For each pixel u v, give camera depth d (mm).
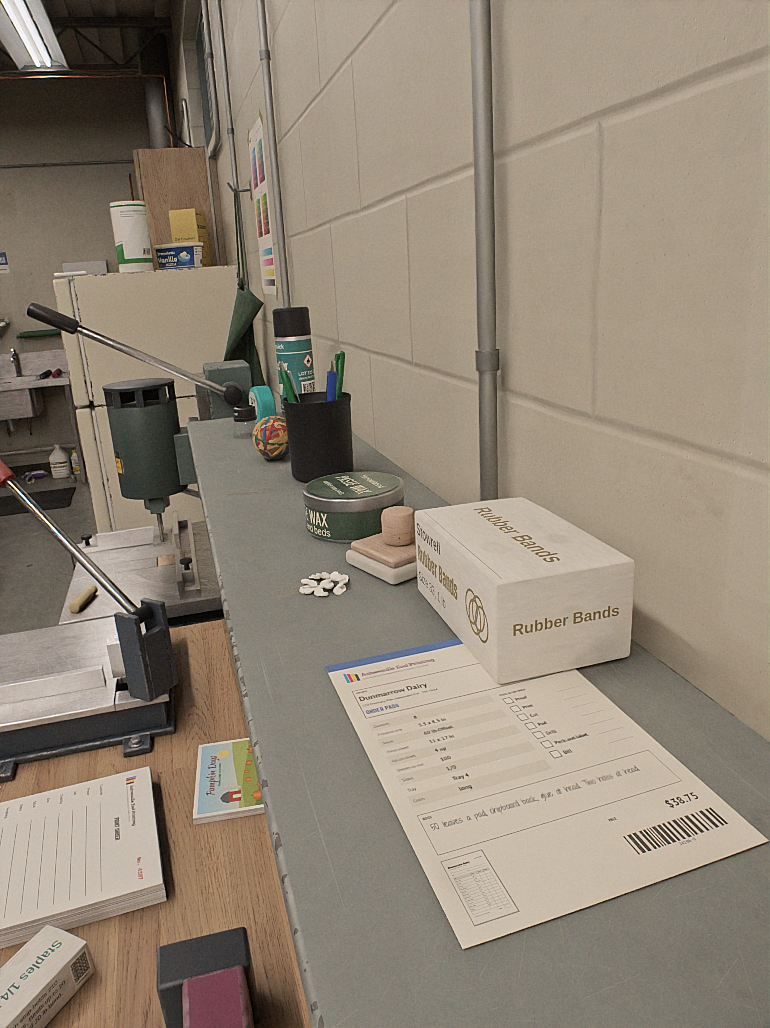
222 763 978
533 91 538
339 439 847
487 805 324
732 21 348
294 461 862
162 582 1623
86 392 2409
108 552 1831
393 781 344
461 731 378
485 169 596
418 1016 231
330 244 1233
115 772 985
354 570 599
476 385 724
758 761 341
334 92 1073
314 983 245
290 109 1395
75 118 5811
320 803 333
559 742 364
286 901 285
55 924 729
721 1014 224
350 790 341
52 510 5378
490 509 526
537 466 623
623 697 400
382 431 1083
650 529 479
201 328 2455
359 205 1031
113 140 5938
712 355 400
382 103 872
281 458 991
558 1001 233
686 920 259
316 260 1358
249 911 751
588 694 404
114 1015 642
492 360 642
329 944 260
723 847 290
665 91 402
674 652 472
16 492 1067
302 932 266
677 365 430
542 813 317
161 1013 643
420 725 386
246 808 890
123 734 1050
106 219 6095
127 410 1565
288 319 1225
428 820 317
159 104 5018
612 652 432
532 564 421
